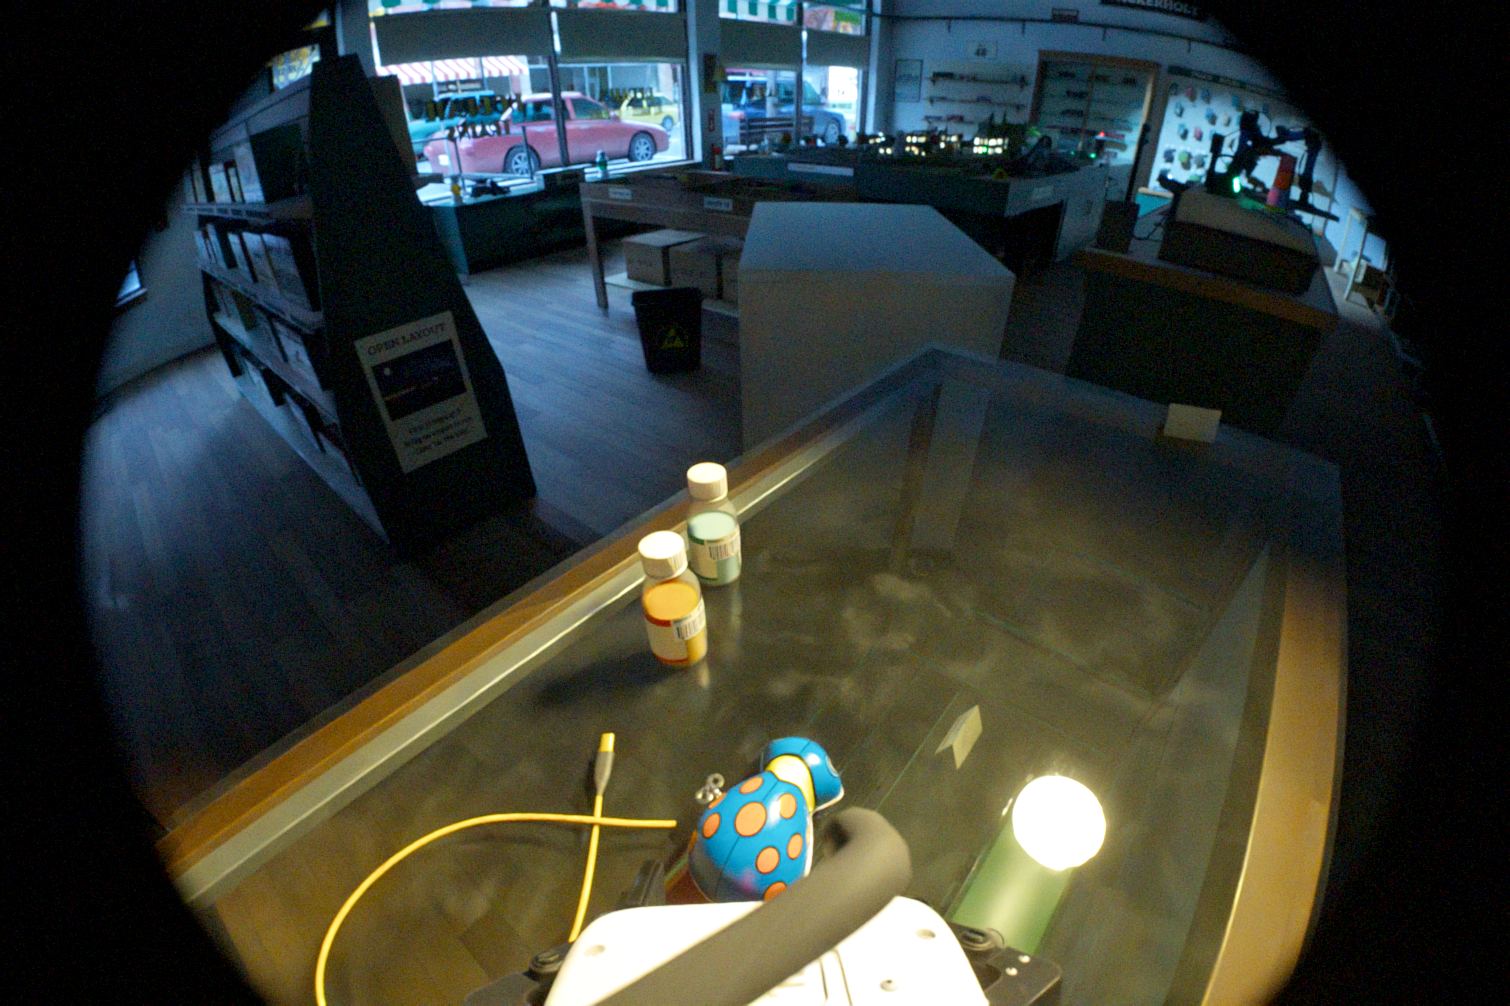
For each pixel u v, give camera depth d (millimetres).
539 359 3334
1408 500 2244
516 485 2173
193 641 1631
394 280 1565
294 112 1458
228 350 2930
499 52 4731
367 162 1379
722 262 3425
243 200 1556
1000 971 151
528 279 4743
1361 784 1240
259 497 2259
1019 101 7925
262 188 1388
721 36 6404
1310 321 1300
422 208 1540
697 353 3142
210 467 2465
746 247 1469
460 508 2027
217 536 2052
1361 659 1560
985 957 160
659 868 216
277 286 1669
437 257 1631
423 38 4204
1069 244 5230
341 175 1345
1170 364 1602
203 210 1921
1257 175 6524
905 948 134
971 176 3918
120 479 2417
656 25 5743
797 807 290
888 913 151
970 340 1380
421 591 1827
